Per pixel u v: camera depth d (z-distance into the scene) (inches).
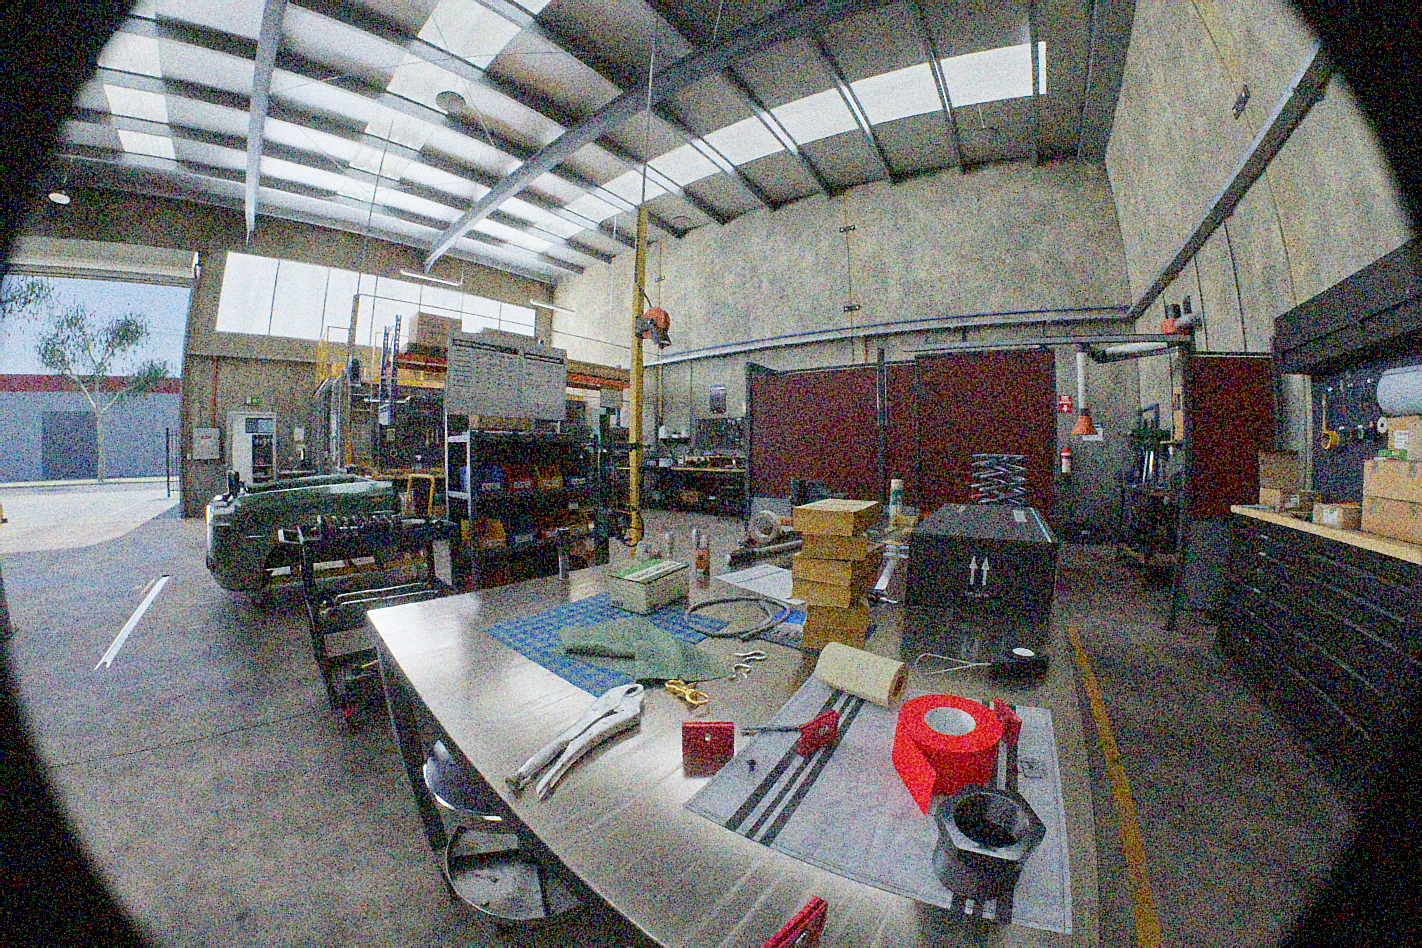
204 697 48.80
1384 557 21.56
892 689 20.08
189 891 17.37
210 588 98.65
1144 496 122.78
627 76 181.59
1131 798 37.66
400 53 137.93
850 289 287.18
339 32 112.72
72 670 35.23
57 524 123.04
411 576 145.81
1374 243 26.15
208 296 209.49
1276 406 64.54
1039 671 21.81
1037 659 21.77
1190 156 87.70
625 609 36.21
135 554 111.62
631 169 272.56
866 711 20.48
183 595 87.61
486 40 145.63
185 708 43.76
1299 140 37.23
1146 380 172.86
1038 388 104.75
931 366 122.81
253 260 236.78
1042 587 30.11
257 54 91.43
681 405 378.29
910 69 163.31
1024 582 31.02
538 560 98.79
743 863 11.45
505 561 94.48
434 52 141.70
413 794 29.91
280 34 99.14
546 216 335.25
